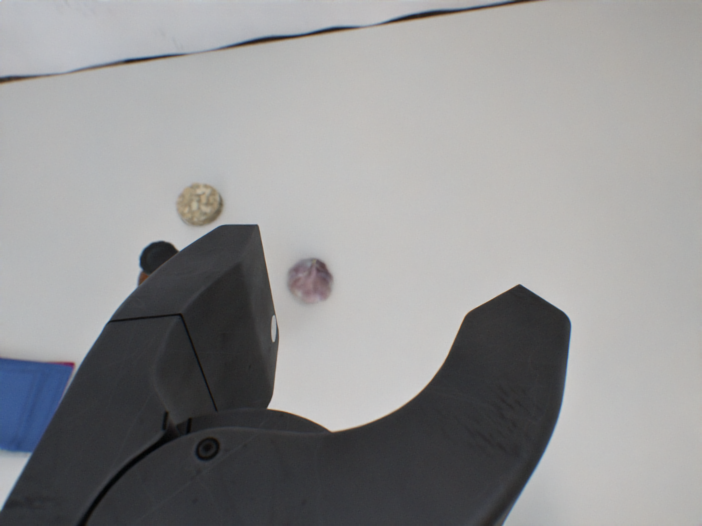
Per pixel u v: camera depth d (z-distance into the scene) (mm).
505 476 81
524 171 632
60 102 746
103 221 653
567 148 641
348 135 678
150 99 734
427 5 753
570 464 490
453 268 586
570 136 648
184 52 766
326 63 735
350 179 648
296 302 584
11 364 568
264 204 643
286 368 553
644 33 710
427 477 81
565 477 486
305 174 657
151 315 111
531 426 89
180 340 112
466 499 78
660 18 719
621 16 726
